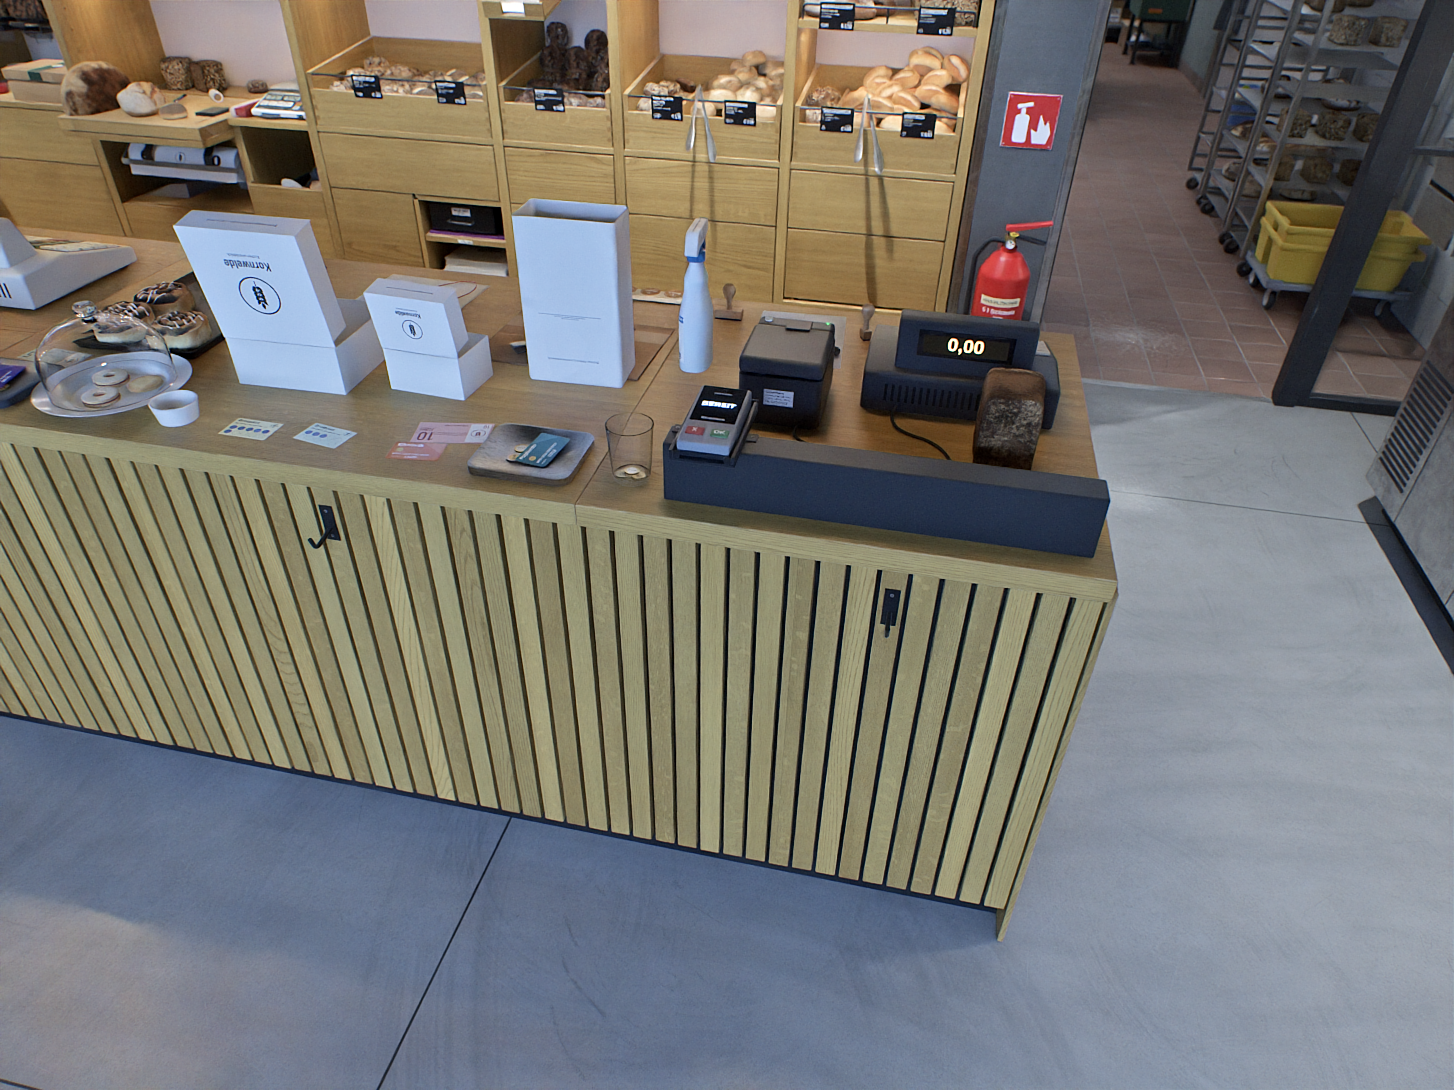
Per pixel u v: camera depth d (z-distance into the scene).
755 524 1.403
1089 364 3.989
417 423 1.625
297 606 1.749
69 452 1.638
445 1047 1.686
